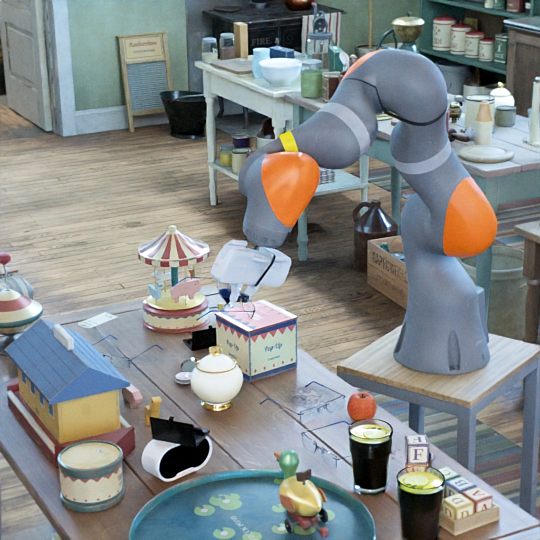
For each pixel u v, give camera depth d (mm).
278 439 2717
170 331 3266
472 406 3042
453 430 4392
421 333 3179
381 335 5186
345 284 5736
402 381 3137
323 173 6361
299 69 6062
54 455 2614
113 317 3369
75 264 6039
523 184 4721
